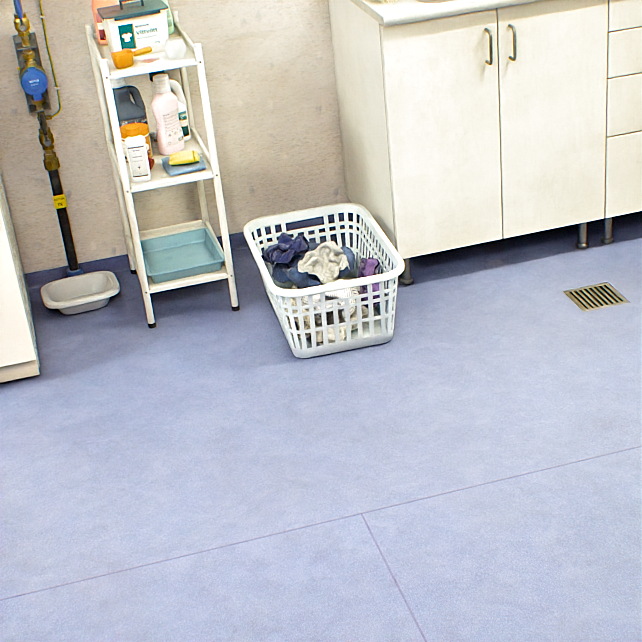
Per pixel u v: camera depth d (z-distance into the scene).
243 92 4.125
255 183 4.283
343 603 2.710
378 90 3.702
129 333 3.892
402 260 3.602
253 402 3.468
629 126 3.896
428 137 3.733
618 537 2.819
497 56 3.673
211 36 4.012
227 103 4.127
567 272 3.983
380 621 2.649
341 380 3.528
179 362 3.703
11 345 3.572
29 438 3.410
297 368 3.609
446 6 3.534
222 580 2.814
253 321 3.886
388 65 3.596
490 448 3.170
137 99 3.933
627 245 4.114
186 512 3.050
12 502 3.154
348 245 4.046
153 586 2.817
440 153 3.767
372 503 3.013
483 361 3.548
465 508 2.963
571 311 3.757
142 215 4.228
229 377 3.599
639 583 2.679
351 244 4.316
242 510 3.036
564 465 3.077
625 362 3.474
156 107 3.833
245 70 4.093
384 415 3.349
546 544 2.821
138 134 3.672
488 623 2.614
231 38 4.032
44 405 3.556
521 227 3.960
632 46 3.773
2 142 3.991
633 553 2.767
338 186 4.370
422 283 4.008
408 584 2.744
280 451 3.244
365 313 3.764
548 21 3.664
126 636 2.681
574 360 3.508
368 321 3.772
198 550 2.916
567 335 3.634
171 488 3.144
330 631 2.637
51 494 3.169
